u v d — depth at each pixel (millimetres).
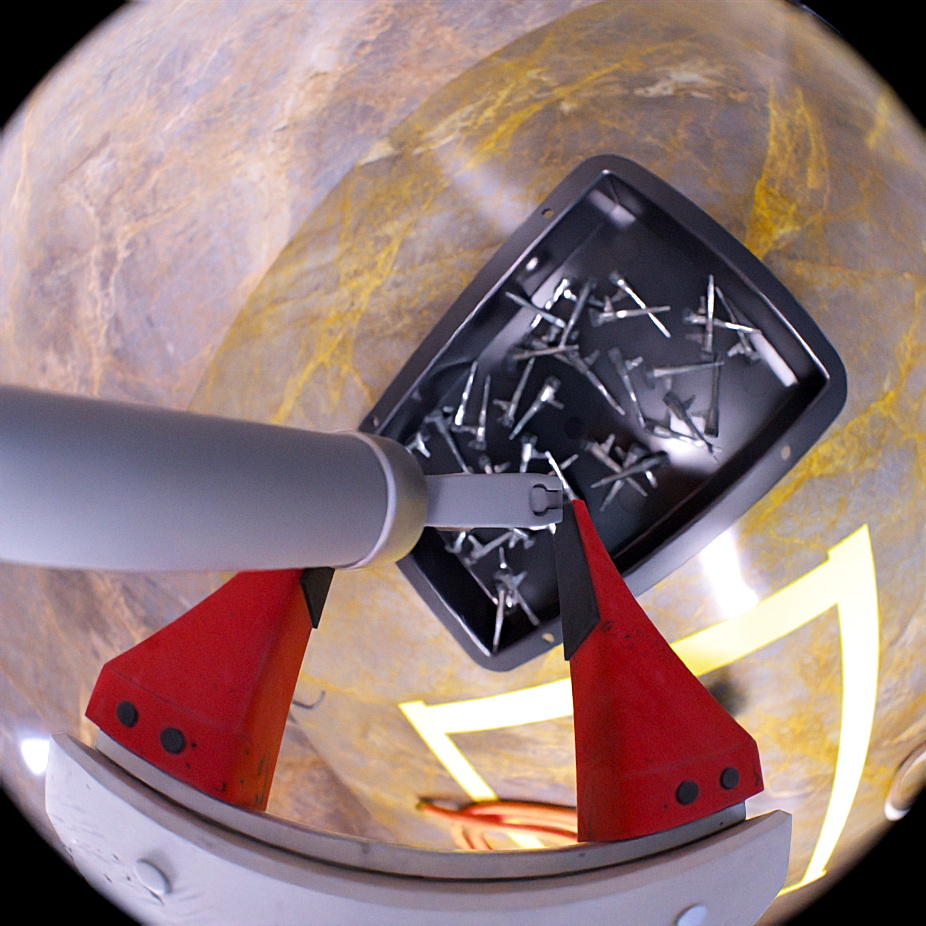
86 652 306
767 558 203
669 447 219
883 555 149
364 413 348
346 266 341
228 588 61
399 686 379
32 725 144
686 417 205
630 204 192
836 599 173
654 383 212
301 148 270
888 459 146
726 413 199
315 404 379
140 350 369
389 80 234
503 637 269
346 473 57
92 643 322
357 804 488
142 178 184
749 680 209
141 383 418
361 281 334
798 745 177
